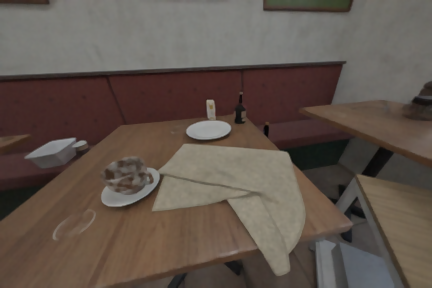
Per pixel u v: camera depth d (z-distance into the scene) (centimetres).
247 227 24.2
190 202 29.9
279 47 117.2
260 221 25.5
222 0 94.7
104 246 23.3
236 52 112.7
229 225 25.6
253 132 59.8
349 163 144.2
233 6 97.5
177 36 99.9
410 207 39.8
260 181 34.5
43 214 28.9
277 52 119.0
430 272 27.7
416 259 29.6
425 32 86.7
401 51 97.7
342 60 134.6
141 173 30.0
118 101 107.0
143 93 107.5
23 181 85.2
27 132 104.0
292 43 117.7
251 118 136.1
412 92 95.3
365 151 128.3
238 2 97.0
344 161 149.1
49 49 90.1
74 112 104.2
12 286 19.3
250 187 30.5
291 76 125.2
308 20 111.3
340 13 113.3
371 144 122.9
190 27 98.7
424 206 40.0
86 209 29.6
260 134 57.9
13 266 21.3
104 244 23.5
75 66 97.1
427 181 94.3
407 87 97.3
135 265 20.9
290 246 22.7
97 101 104.0
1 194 91.7
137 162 34.4
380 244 34.9
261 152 45.7
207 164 41.0
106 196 30.7
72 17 85.0
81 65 97.5
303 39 117.8
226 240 23.4
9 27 82.0
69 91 98.0
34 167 92.1
